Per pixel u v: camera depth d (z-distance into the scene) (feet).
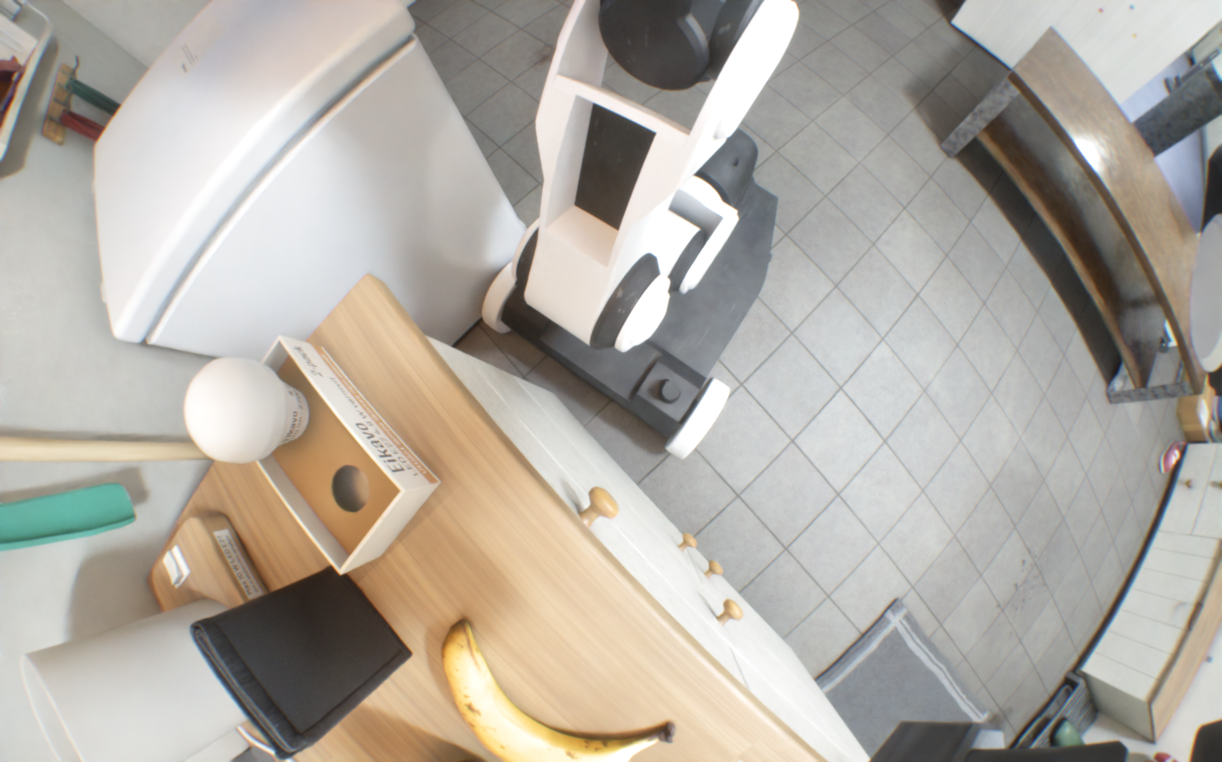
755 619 2.704
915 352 3.479
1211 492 1.880
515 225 2.968
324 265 1.890
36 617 0.451
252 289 1.613
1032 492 3.177
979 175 3.586
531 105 4.081
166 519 1.170
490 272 3.234
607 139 1.299
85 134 1.456
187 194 1.114
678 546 2.457
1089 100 2.119
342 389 0.835
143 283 1.108
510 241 3.088
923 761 0.195
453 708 0.804
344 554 0.755
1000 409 3.322
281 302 1.824
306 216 1.583
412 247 2.326
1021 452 3.243
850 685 3.152
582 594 0.814
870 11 3.934
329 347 0.920
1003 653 2.987
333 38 1.124
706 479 3.538
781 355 3.594
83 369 1.092
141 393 1.388
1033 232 3.454
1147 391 2.471
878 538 3.333
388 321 0.912
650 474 3.583
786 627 3.323
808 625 3.305
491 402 1.380
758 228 3.164
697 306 3.139
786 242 3.696
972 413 3.355
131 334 1.166
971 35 3.691
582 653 0.799
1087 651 2.756
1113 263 2.795
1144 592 2.328
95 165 1.294
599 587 0.813
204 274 1.334
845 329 3.565
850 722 3.088
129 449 1.021
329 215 1.684
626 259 1.507
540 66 4.141
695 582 1.930
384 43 1.213
